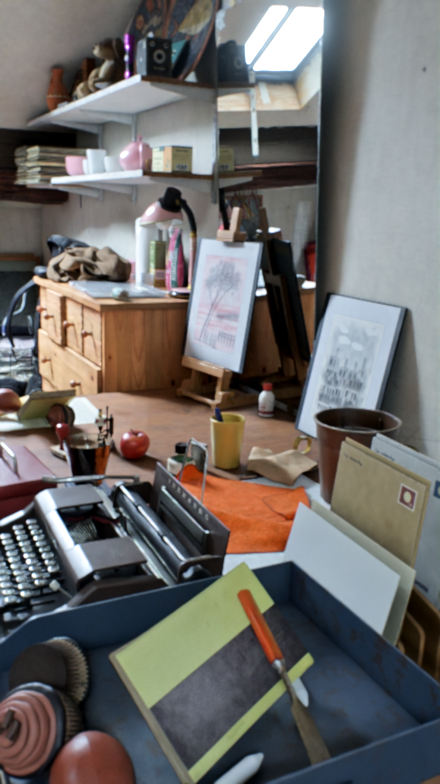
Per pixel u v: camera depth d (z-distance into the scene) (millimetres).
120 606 687
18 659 581
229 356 1916
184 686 554
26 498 1189
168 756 530
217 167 2180
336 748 569
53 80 2929
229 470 1470
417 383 1474
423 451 1475
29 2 2537
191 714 544
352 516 882
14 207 4180
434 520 821
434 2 1347
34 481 1193
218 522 880
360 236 1599
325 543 870
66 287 2367
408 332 1485
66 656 576
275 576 765
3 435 1644
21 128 3346
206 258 2008
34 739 497
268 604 640
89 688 586
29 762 499
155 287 2460
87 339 2186
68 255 2607
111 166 2535
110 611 683
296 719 549
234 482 1398
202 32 2104
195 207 2348
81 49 2842
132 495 1034
